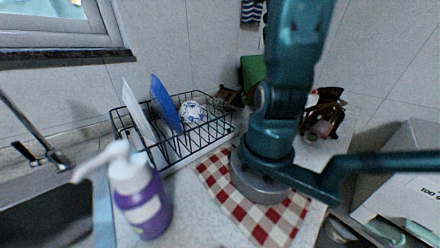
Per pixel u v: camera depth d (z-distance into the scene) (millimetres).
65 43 393
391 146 573
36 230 289
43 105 343
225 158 365
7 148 322
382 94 626
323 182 200
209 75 664
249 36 745
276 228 228
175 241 213
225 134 433
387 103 623
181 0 457
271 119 231
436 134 529
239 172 273
